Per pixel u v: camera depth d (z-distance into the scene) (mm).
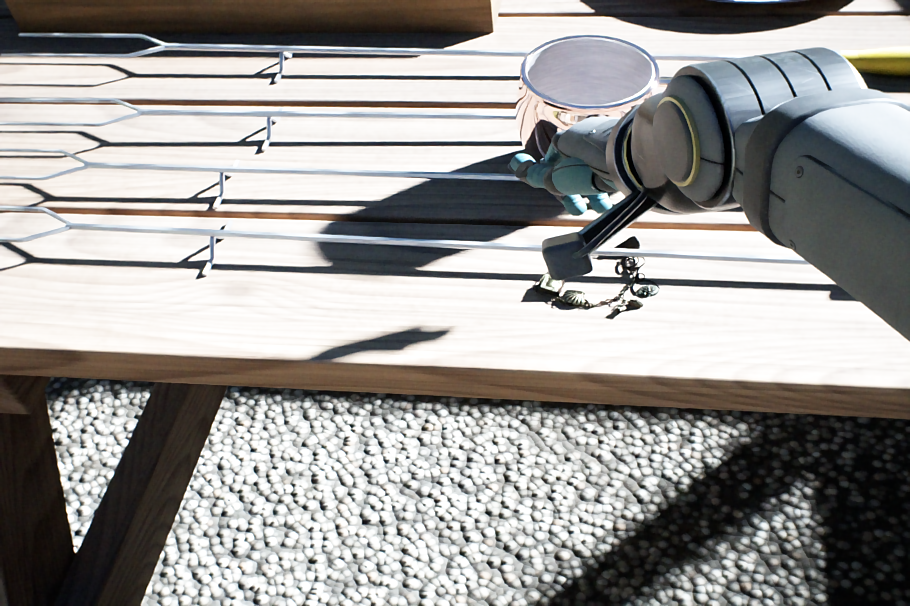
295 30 910
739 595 1260
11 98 874
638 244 674
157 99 856
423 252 696
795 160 321
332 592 1305
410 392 649
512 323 643
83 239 732
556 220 712
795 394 601
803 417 1444
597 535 1334
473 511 1374
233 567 1341
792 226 331
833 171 306
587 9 906
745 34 858
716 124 362
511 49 868
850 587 1257
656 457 1414
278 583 1320
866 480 1363
